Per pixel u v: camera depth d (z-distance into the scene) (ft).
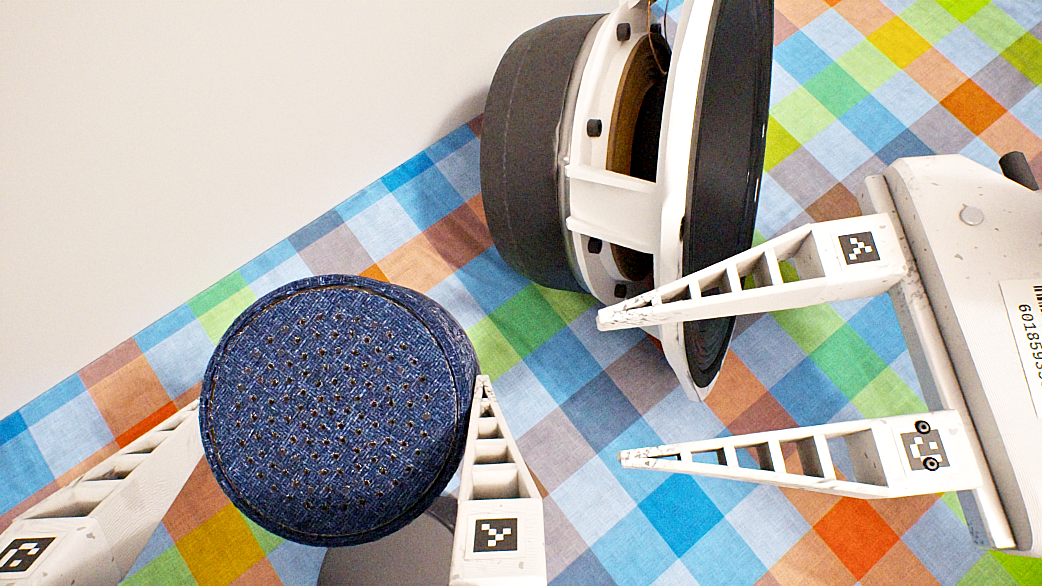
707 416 1.590
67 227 1.189
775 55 1.962
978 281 0.530
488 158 1.230
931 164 0.579
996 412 0.497
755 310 0.620
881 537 1.510
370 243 1.712
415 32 1.389
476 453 0.540
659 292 0.599
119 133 1.099
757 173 1.681
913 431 0.512
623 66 1.170
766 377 1.628
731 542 1.495
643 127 1.211
